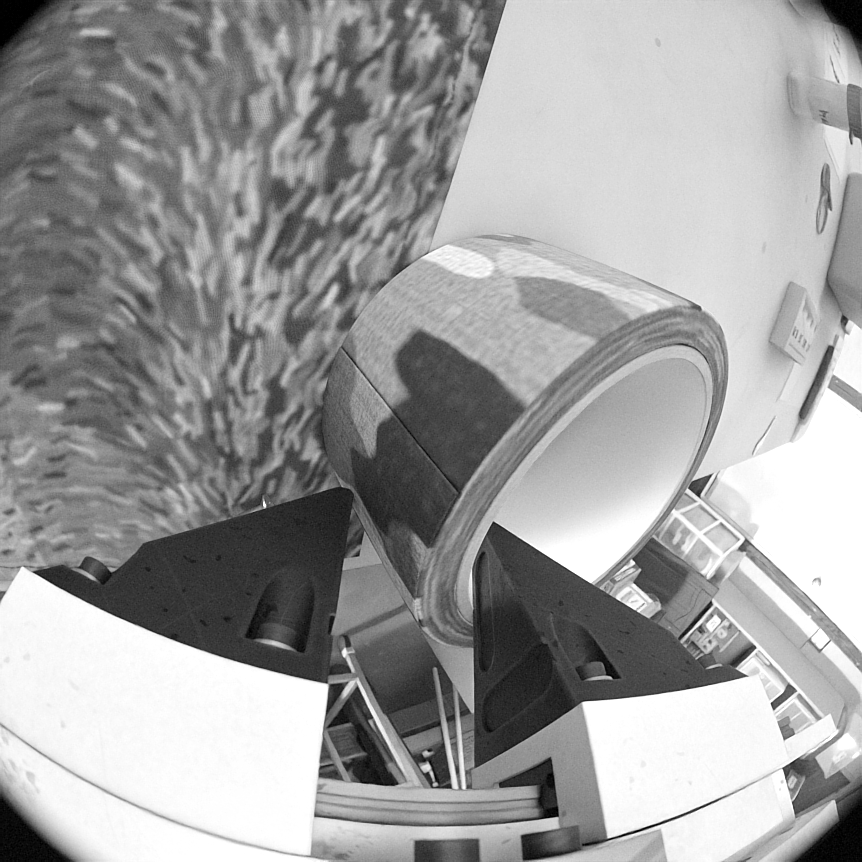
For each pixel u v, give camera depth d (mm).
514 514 152
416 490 73
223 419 103
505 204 108
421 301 91
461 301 84
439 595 81
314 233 90
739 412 294
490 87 87
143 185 64
